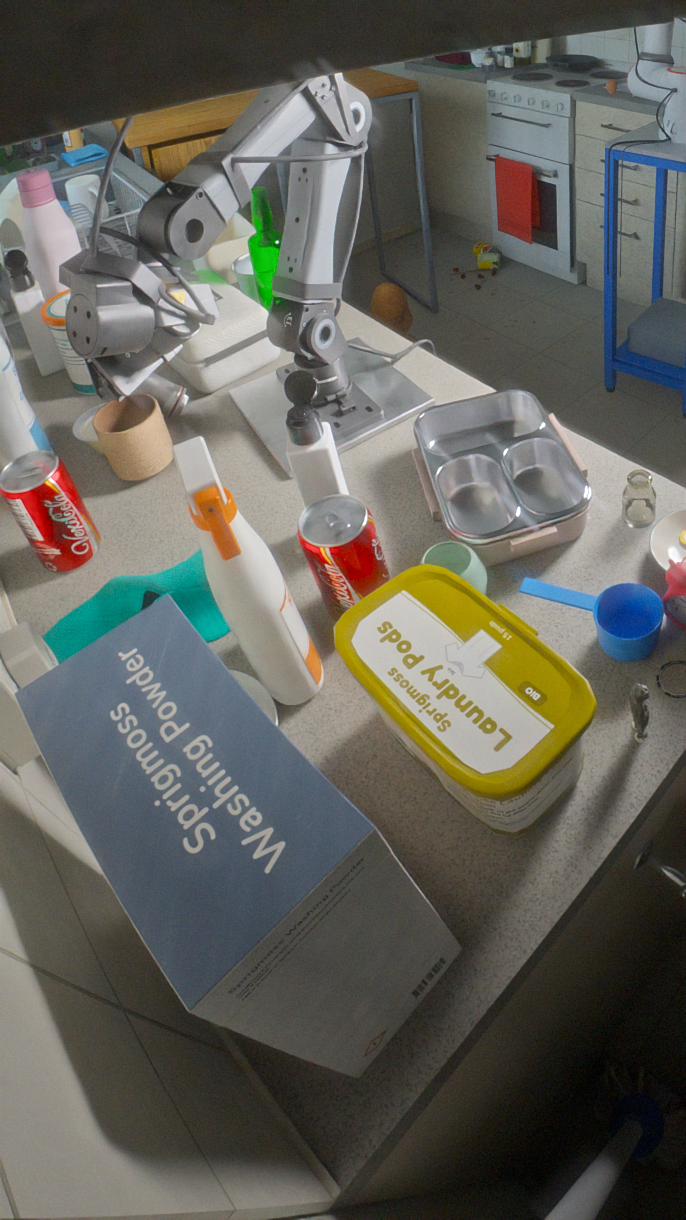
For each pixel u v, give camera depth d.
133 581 0.489
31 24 0.068
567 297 2.966
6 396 0.552
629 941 0.531
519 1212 0.375
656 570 0.624
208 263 1.032
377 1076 0.225
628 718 0.473
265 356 0.859
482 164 3.129
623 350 2.340
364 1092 0.216
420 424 0.732
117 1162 0.098
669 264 2.690
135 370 0.564
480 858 0.355
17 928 0.145
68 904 0.194
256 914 0.169
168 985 0.221
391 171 3.317
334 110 0.721
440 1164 0.269
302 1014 0.182
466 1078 0.267
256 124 0.611
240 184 0.605
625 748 0.447
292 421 0.557
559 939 0.336
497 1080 0.317
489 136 3.002
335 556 0.481
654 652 0.535
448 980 0.279
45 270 0.789
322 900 0.188
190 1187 0.112
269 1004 0.166
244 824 0.200
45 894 0.181
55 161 1.553
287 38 0.103
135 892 0.164
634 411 2.258
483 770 0.331
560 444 0.717
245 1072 0.210
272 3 0.099
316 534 0.490
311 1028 0.187
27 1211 0.066
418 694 0.373
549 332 2.690
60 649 0.424
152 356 0.557
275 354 0.874
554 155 2.814
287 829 0.202
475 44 0.140
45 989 0.133
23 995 0.121
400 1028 0.250
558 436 0.731
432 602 0.445
